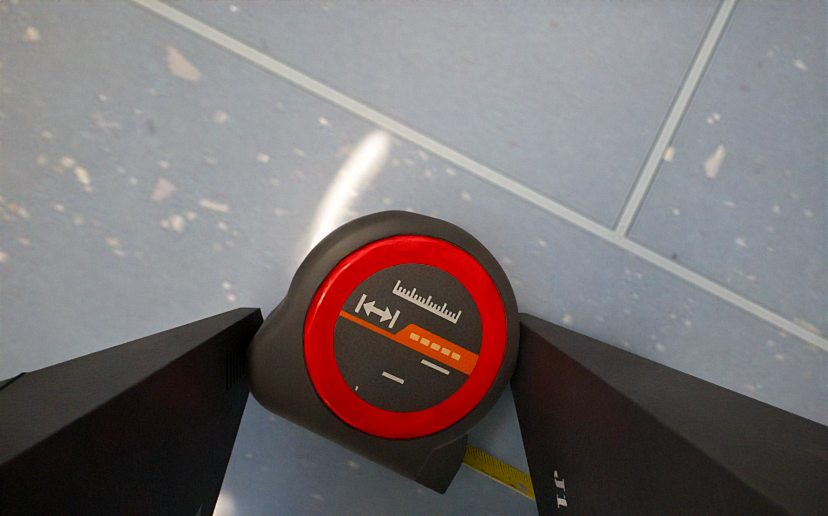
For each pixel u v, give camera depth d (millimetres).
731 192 137
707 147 136
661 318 136
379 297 95
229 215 124
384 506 130
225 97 123
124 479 56
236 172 124
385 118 127
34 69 118
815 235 139
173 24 121
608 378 66
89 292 121
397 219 96
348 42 125
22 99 118
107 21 120
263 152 124
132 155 121
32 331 120
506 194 131
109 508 53
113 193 121
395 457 99
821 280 140
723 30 135
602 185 133
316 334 92
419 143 128
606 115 132
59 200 120
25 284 120
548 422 87
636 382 65
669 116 134
